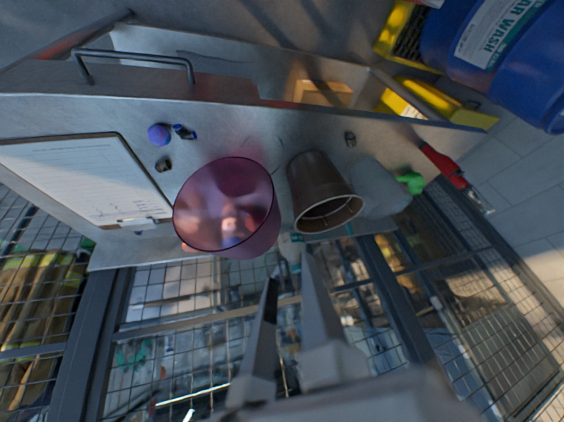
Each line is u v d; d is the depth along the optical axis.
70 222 0.432
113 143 0.291
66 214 0.406
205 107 0.284
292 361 5.311
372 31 0.949
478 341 0.795
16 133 0.241
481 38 0.631
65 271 0.925
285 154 0.409
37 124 0.240
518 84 0.576
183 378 6.945
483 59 0.649
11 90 0.205
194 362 7.205
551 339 0.816
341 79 0.910
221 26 0.807
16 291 0.797
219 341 7.613
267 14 0.807
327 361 0.057
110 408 3.007
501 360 0.760
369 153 0.470
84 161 0.303
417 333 0.588
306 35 0.908
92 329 0.429
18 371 0.652
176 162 0.360
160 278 1.209
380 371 1.271
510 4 0.538
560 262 0.793
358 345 1.511
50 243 1.886
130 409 3.550
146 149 0.320
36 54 0.323
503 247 0.961
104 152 0.299
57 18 0.644
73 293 0.907
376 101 1.333
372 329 1.333
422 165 0.580
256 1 0.762
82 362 0.388
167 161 0.350
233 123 0.318
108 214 0.435
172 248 0.581
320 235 0.732
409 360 0.551
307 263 0.106
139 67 0.331
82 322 0.438
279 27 0.858
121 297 0.493
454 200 1.175
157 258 0.553
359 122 0.377
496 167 1.014
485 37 0.618
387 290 0.665
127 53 0.270
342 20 0.884
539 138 0.840
